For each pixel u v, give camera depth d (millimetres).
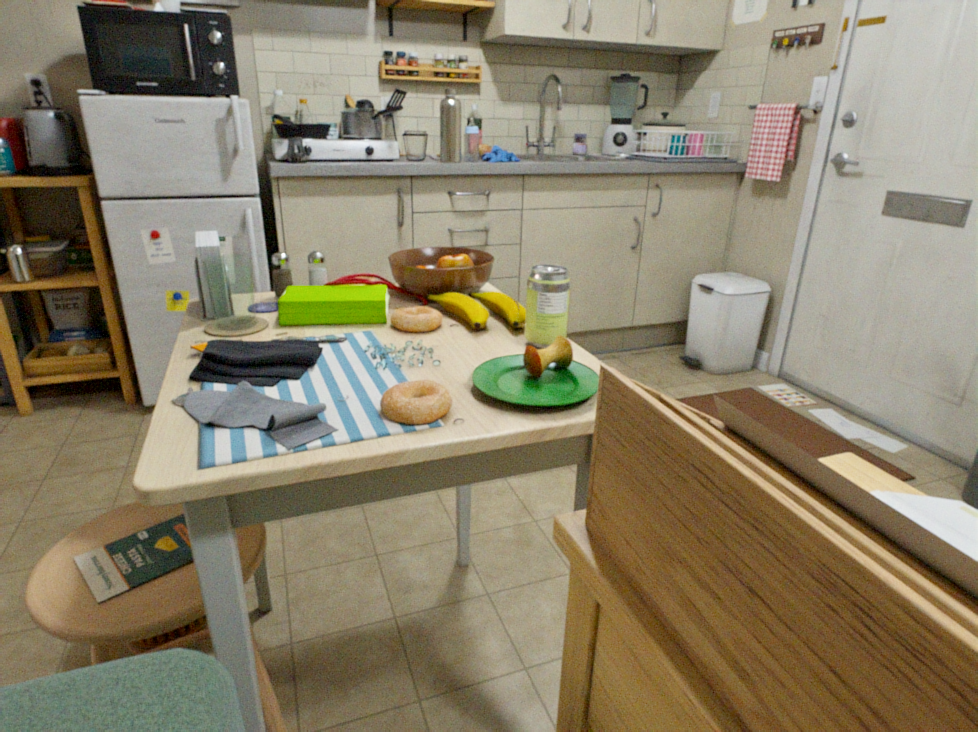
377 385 797
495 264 2581
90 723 308
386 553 1602
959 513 458
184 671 343
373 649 1312
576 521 440
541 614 1415
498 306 1074
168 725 310
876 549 263
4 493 1815
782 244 2674
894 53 2117
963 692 186
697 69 3039
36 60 2267
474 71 2754
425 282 1118
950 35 1946
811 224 2518
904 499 473
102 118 1918
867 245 2296
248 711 752
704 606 309
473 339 978
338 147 2278
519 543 1651
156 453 631
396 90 2654
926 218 2067
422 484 734
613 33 2663
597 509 415
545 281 896
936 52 1989
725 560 289
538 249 2625
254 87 2543
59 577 853
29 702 318
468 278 1129
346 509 1778
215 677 352
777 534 255
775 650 263
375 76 2683
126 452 2049
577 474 843
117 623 778
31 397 2426
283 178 2175
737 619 285
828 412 2444
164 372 2259
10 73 2255
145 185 2024
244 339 956
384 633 1353
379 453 642
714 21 2807
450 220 2444
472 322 1004
